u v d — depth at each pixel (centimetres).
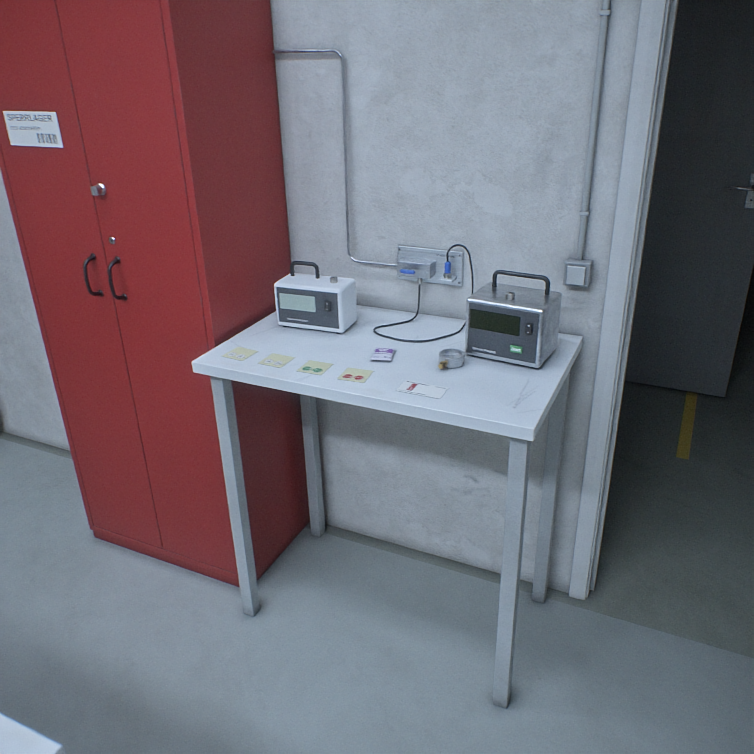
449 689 196.1
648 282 339.0
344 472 250.0
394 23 179.9
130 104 174.0
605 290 183.8
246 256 200.8
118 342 211.2
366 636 214.4
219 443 209.7
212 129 178.6
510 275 177.5
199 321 193.3
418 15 176.5
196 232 181.2
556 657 205.1
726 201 310.1
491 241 192.0
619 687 195.1
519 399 158.9
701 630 212.8
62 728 188.4
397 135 191.5
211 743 183.1
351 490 252.1
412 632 215.3
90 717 191.2
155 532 242.0
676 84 301.0
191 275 187.8
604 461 203.8
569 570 224.7
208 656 209.1
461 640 211.9
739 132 297.6
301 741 182.9
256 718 189.5
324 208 210.5
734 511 264.6
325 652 209.2
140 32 164.4
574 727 184.3
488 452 220.0
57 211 200.1
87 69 175.4
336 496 256.5
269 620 221.4
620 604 223.3
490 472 222.7
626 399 347.2
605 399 194.6
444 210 194.3
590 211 177.5
